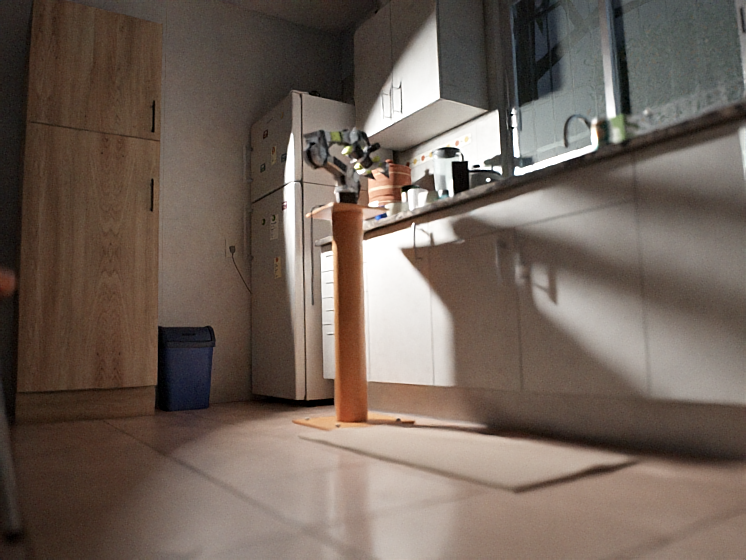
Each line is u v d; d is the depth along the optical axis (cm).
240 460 174.6
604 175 182.3
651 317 167.9
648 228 169.6
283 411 304.2
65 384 273.0
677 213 162.4
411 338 260.5
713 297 153.5
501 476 140.3
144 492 137.4
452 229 240.4
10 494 102.0
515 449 176.1
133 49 305.5
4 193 310.3
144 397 297.9
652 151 169.2
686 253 160.0
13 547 99.1
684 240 160.6
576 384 188.3
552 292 197.6
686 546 91.5
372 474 151.6
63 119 283.7
